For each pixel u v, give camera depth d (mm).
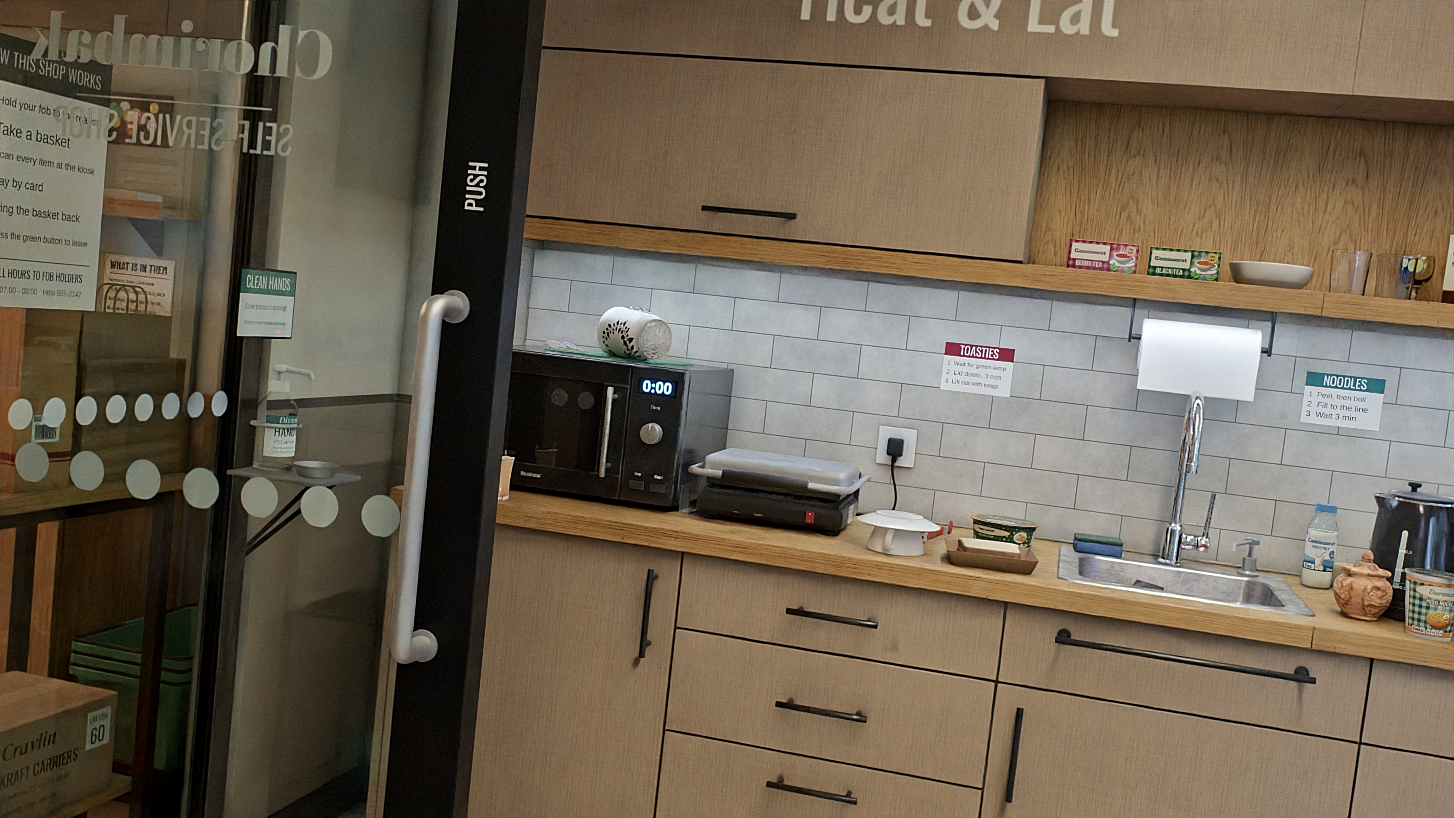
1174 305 2833
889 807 2440
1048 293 2897
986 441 2929
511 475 2764
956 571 2380
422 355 1489
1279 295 2546
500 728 2626
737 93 2791
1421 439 2713
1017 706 2375
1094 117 2853
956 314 2934
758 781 2500
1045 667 2360
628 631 2551
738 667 2500
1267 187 2773
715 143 2807
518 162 1535
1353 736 2239
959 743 2403
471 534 1561
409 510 1501
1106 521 2873
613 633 2559
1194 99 2703
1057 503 2897
